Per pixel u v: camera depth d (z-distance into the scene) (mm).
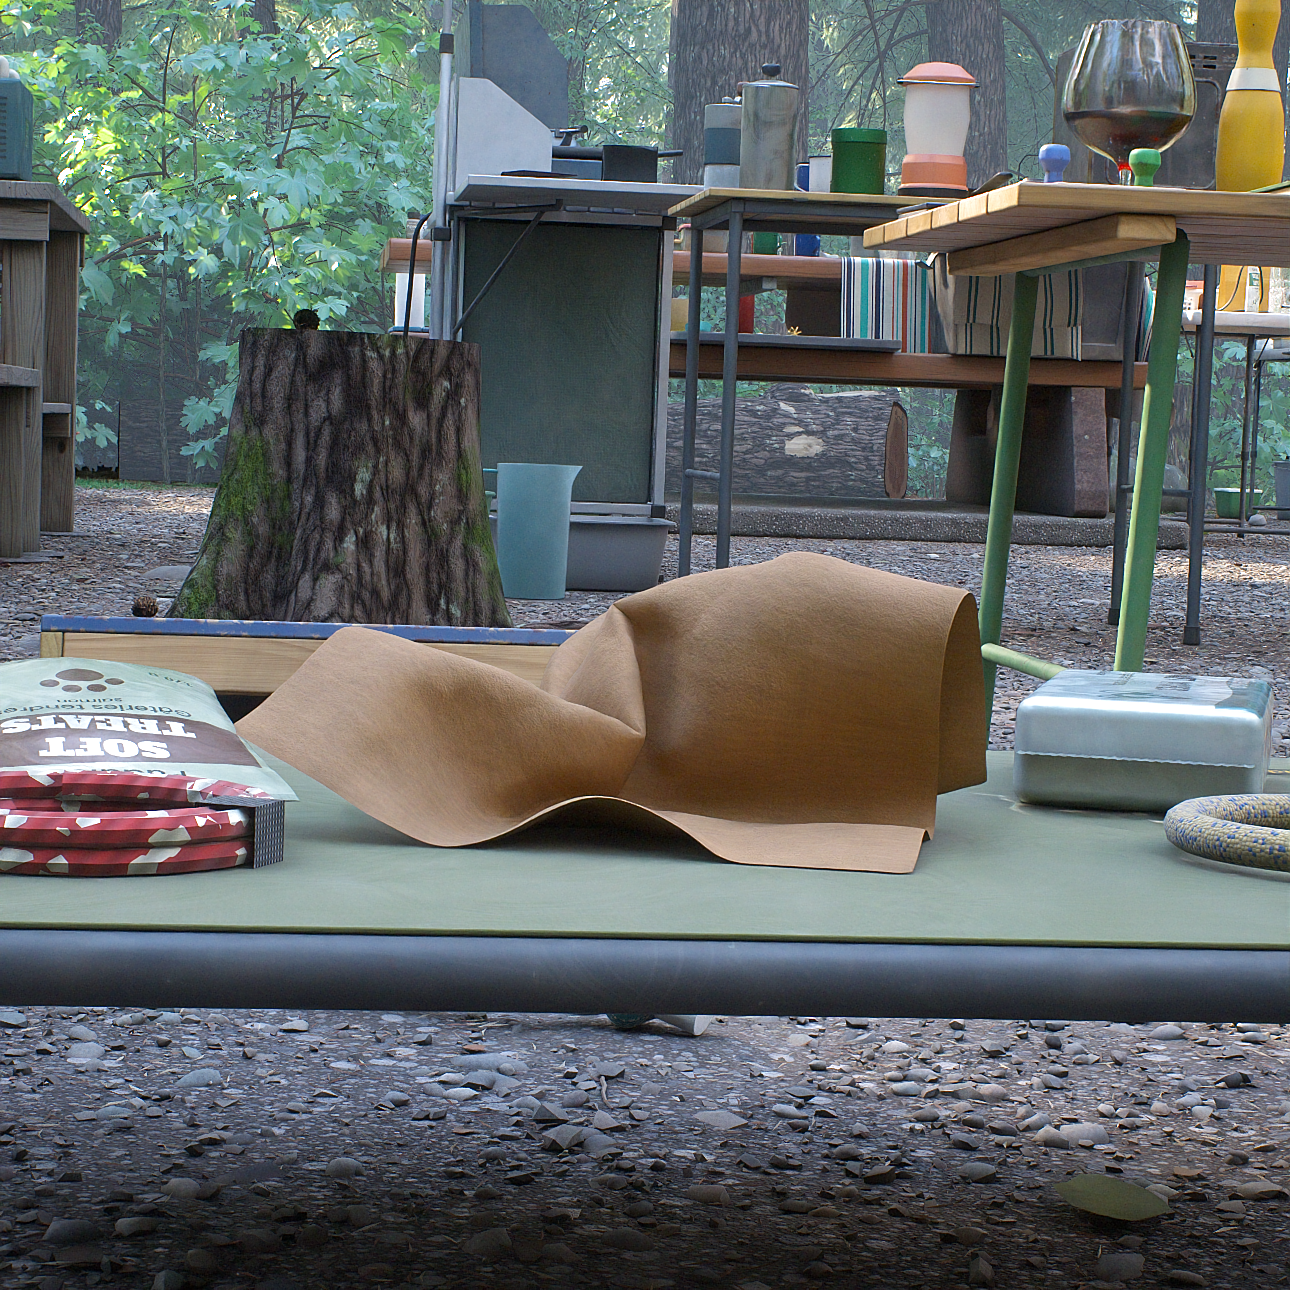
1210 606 6402
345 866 1018
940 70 5012
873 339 9503
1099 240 2282
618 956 904
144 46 13055
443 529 4207
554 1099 1536
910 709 1110
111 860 972
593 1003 905
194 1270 1209
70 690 1273
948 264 2798
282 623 2164
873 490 13974
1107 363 9734
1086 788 1238
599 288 6463
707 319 16451
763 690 1123
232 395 12955
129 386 14077
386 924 906
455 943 901
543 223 6851
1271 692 1366
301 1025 1681
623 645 1150
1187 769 1228
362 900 948
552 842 1095
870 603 1101
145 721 1242
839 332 10934
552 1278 1213
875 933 923
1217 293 10801
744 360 9596
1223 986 925
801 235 10026
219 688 2152
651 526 6032
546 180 5869
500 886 987
